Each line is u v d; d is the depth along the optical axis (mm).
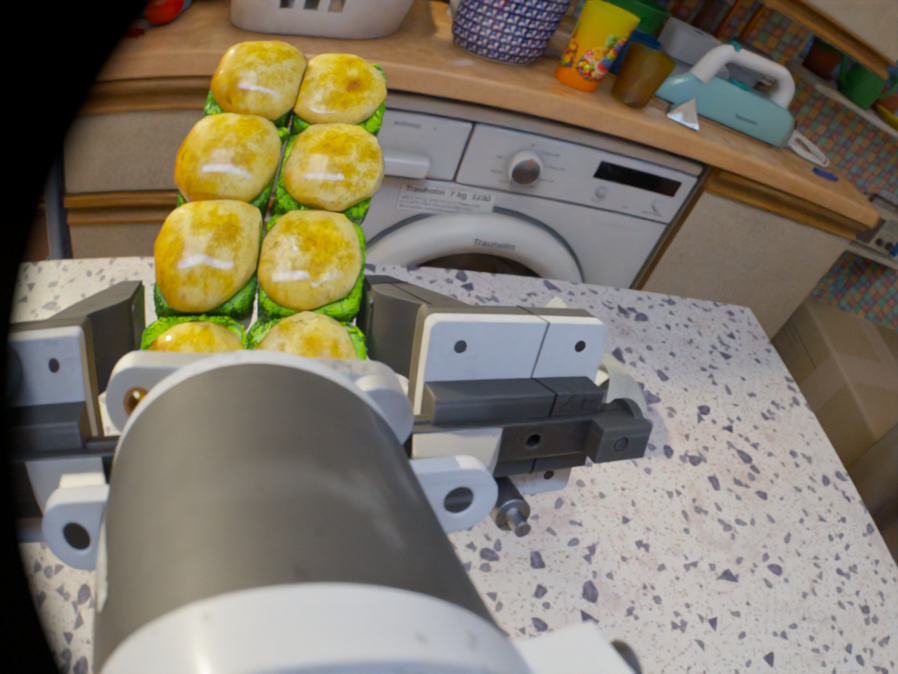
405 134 659
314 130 145
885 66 1011
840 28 898
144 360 61
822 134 1587
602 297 738
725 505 608
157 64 373
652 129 758
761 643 514
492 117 692
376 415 78
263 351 68
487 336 117
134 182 481
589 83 716
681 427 653
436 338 110
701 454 640
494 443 112
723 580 543
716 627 504
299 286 140
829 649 545
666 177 879
